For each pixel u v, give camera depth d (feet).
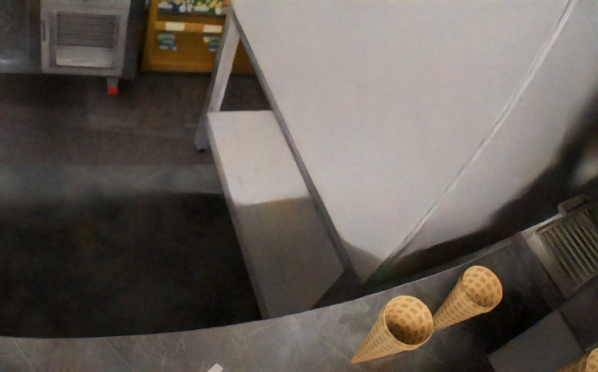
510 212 2.187
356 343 1.316
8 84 5.789
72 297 3.563
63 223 4.250
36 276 3.631
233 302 3.942
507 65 1.457
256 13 3.838
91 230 4.280
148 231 4.462
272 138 5.137
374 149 2.175
